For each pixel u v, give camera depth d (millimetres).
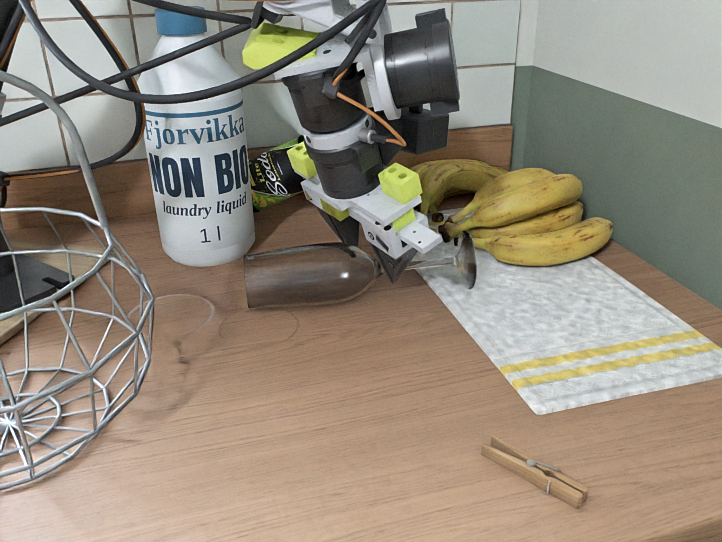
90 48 773
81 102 795
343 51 497
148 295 476
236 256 737
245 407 512
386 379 541
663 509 416
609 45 781
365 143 540
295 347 585
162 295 673
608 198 824
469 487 435
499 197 710
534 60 941
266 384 537
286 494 432
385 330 607
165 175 681
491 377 541
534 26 924
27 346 561
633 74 749
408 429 486
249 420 498
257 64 510
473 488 434
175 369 558
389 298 660
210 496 431
